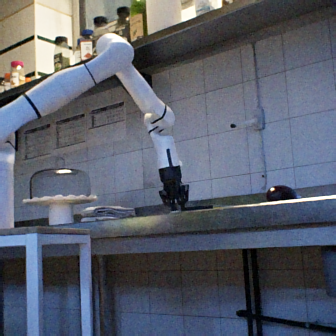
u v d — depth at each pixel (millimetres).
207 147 2300
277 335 2017
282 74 2094
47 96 1439
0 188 1402
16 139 3208
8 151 1478
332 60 1966
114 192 2645
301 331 1956
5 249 2050
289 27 2050
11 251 2024
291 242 1285
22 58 3256
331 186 1887
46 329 2898
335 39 1964
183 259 2334
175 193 1700
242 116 2198
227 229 1416
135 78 1611
